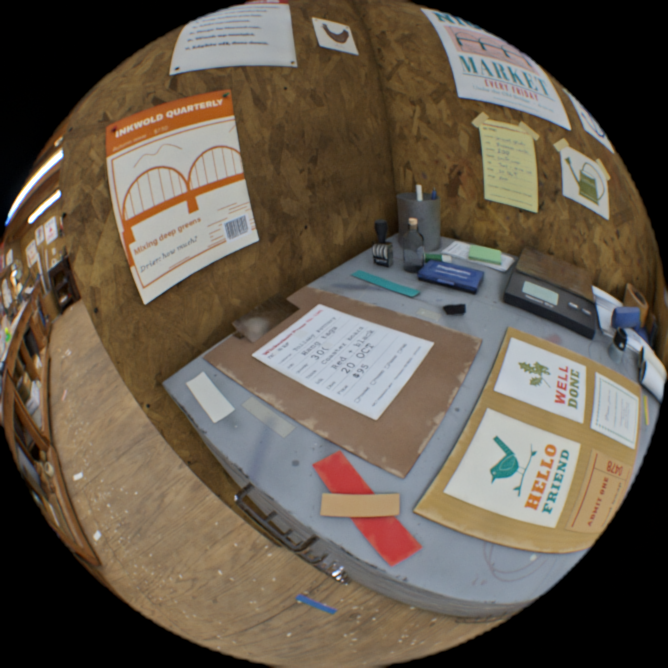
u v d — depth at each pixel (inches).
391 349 14.93
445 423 11.05
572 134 10.74
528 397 10.75
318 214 21.92
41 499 16.34
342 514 8.45
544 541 5.04
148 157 10.73
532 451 8.59
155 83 7.89
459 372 13.00
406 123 23.06
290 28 10.89
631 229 10.21
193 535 35.72
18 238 70.24
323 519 8.50
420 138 23.29
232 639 15.62
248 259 18.60
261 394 13.51
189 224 14.49
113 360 13.08
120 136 8.56
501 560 5.47
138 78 6.45
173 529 36.08
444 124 20.63
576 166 13.05
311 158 19.32
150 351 15.00
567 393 10.17
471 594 4.66
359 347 15.37
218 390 14.11
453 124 20.03
